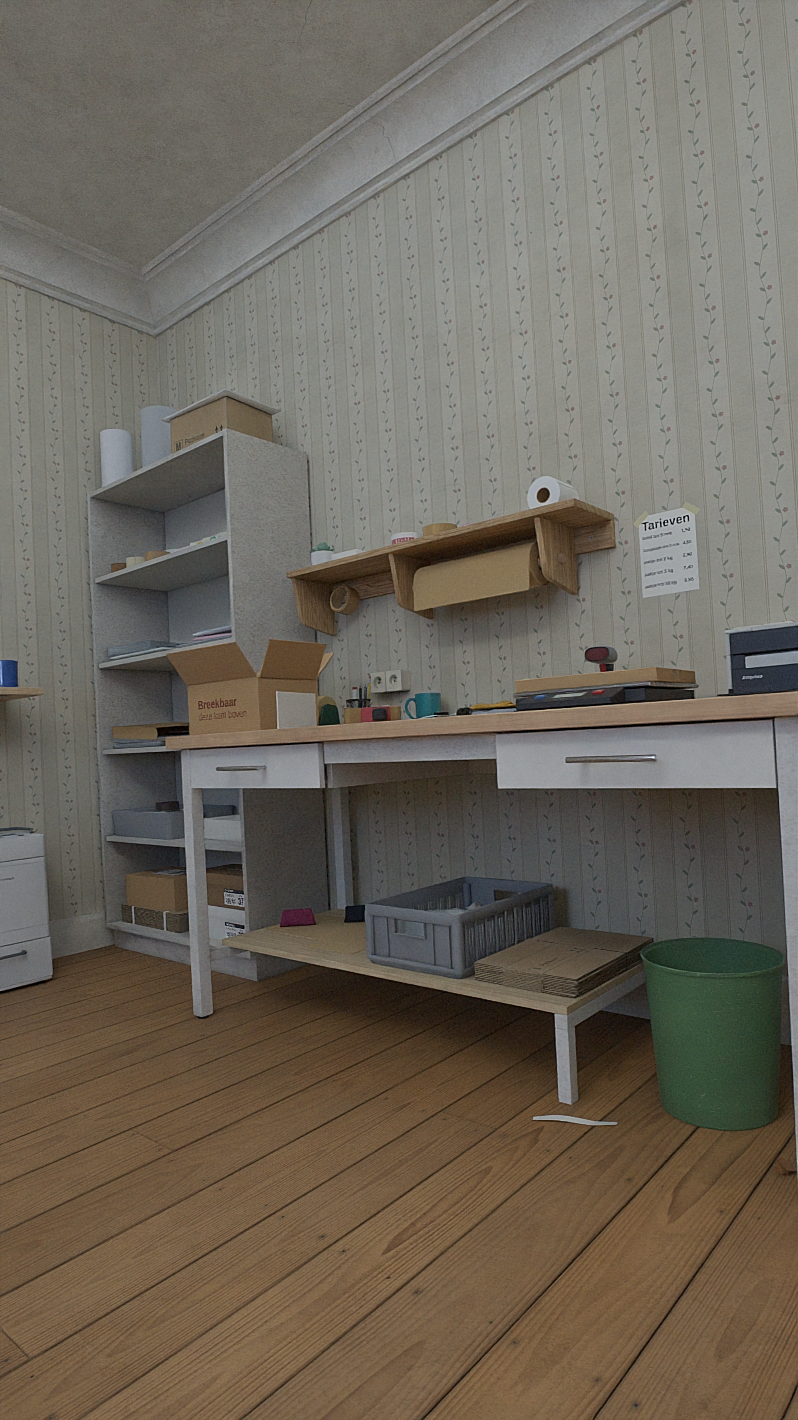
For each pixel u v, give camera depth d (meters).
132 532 3.328
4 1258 1.205
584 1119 1.560
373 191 2.658
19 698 2.872
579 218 2.191
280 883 2.696
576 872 2.237
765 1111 1.495
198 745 2.192
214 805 3.228
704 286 1.975
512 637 2.359
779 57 1.846
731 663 1.513
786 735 1.249
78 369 3.240
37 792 3.032
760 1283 1.069
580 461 2.206
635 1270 1.112
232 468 2.629
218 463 2.890
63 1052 2.057
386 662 2.679
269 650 2.107
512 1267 1.134
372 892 2.739
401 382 2.615
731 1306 1.030
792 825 1.245
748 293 1.908
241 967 2.664
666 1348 0.965
